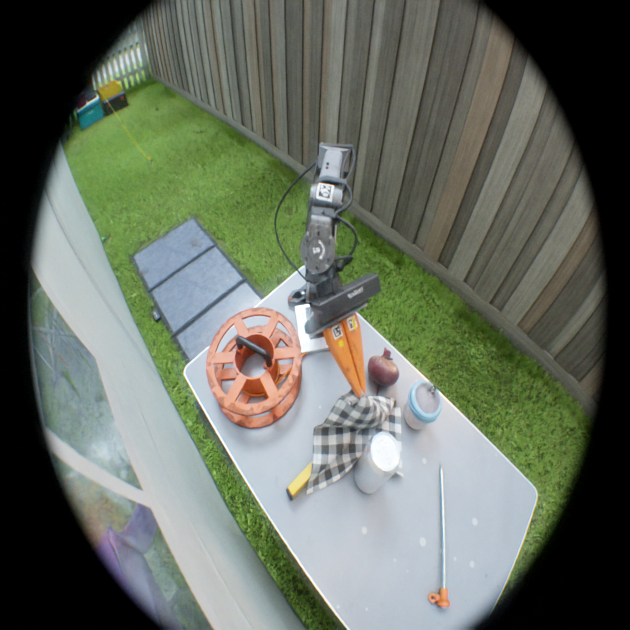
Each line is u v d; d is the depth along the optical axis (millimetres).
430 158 1545
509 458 1278
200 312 1701
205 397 674
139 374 820
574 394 1412
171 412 1054
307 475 554
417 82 1390
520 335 1577
